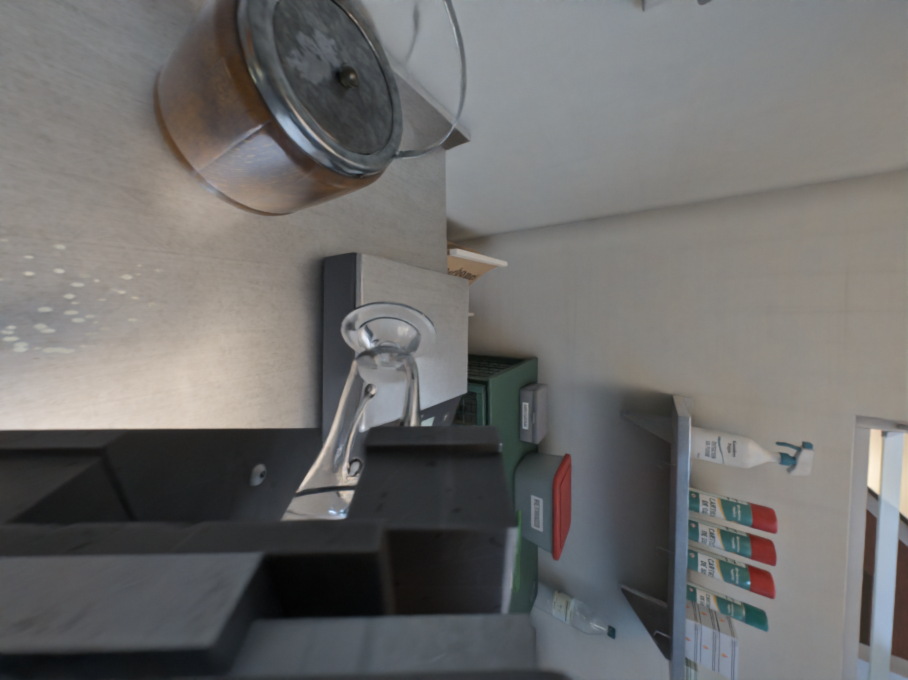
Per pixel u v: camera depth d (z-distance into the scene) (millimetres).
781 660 939
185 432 69
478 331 1471
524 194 894
